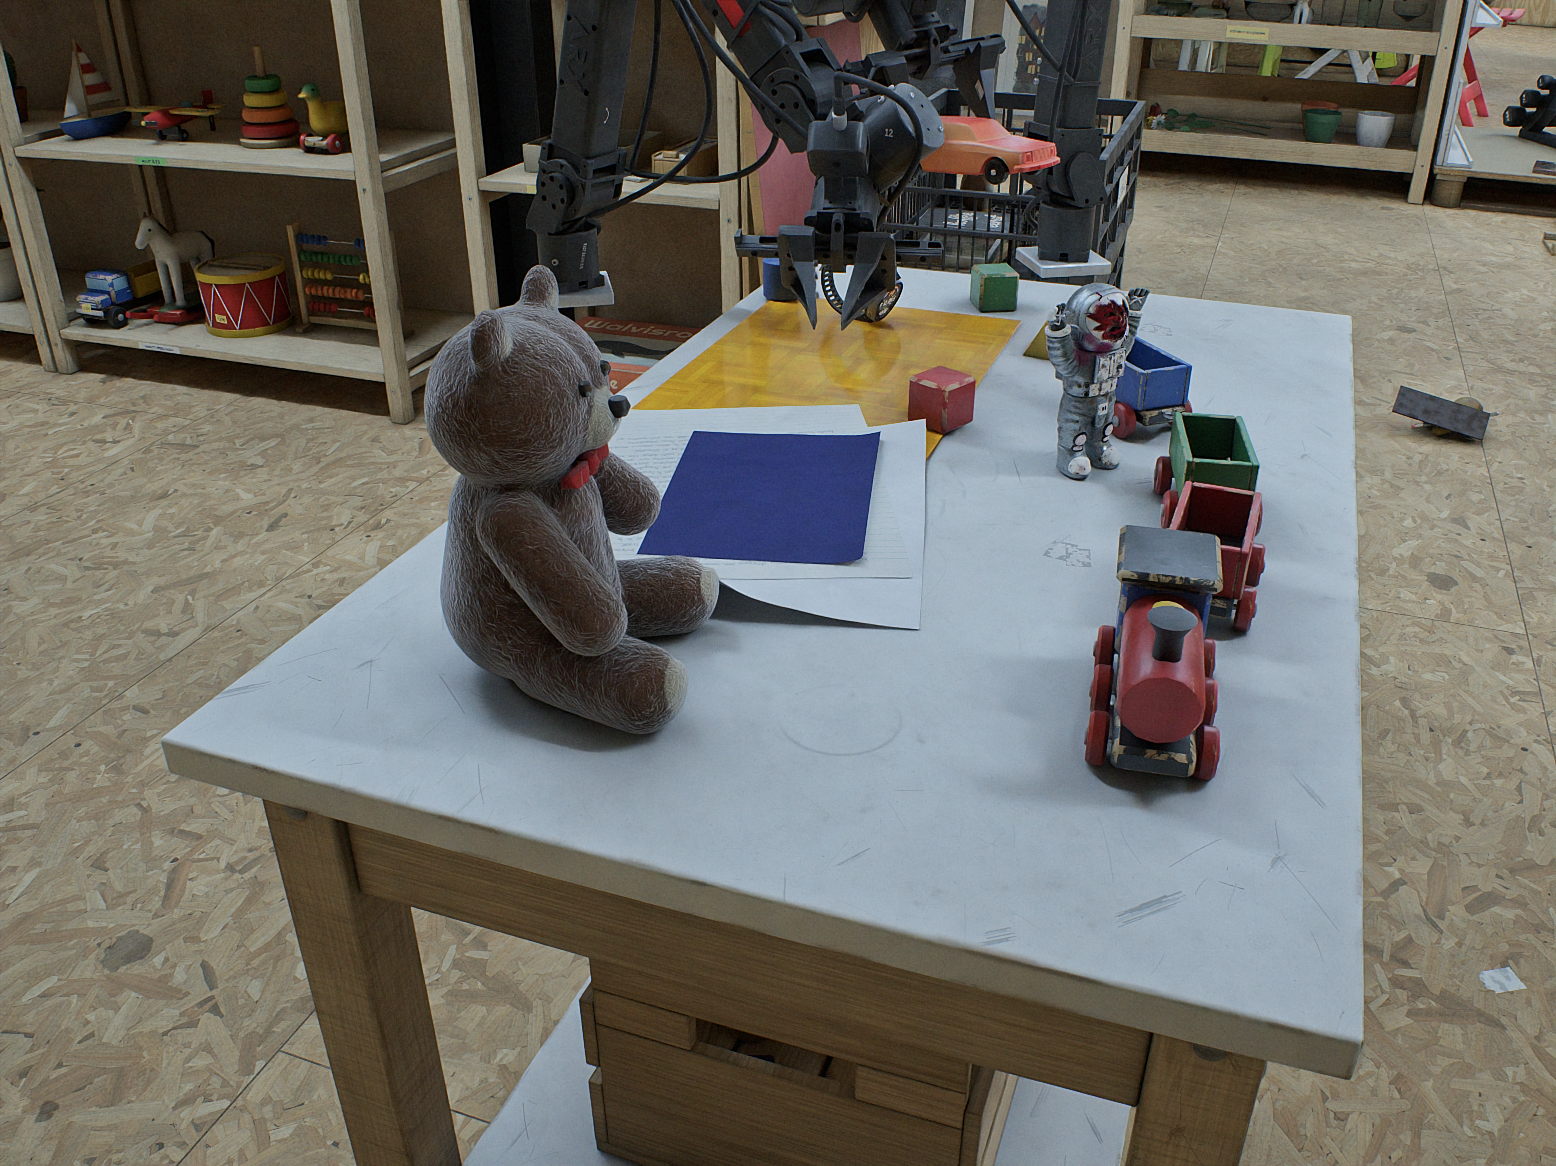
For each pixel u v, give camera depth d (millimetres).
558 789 660
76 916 1366
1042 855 617
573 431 658
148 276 2806
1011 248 2175
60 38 2878
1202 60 5824
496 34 2535
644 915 682
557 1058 1012
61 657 1811
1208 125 4507
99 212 3066
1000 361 1210
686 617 770
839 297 1327
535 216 1315
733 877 604
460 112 2201
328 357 2591
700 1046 854
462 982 1293
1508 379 2792
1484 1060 1203
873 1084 804
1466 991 1278
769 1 1101
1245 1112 594
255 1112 1153
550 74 2517
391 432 2514
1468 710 1704
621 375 2372
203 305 2898
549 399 642
